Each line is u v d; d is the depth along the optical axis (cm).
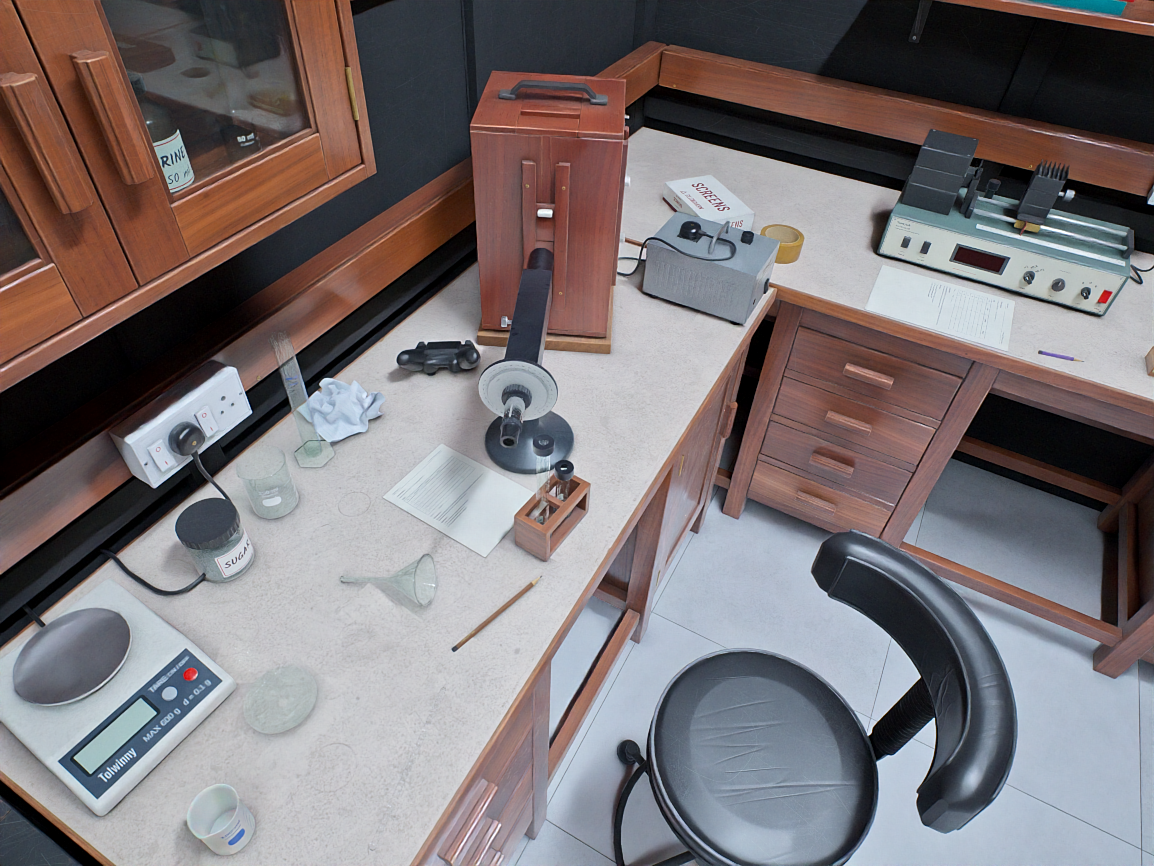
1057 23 167.5
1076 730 183.2
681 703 123.0
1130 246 159.3
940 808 87.9
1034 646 199.6
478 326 153.9
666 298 160.9
